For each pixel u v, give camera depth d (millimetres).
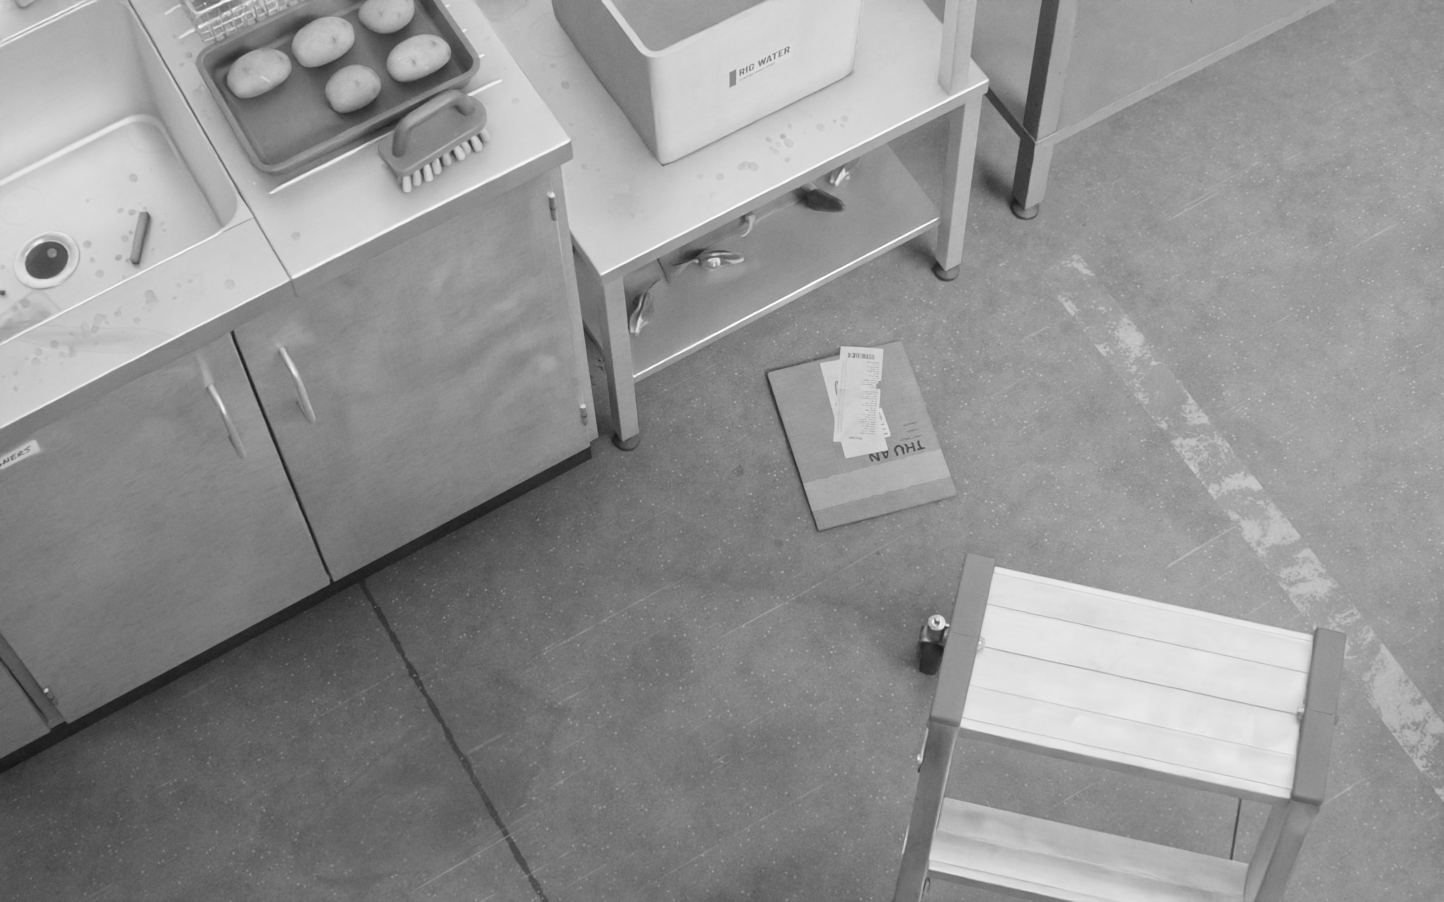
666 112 2913
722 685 3208
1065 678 2389
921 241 3554
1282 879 2390
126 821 3127
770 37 2897
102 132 2852
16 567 2671
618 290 3009
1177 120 3658
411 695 3210
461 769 3156
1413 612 3234
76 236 2778
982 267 3529
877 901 3052
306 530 2981
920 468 3356
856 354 3451
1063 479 3350
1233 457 3361
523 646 3243
